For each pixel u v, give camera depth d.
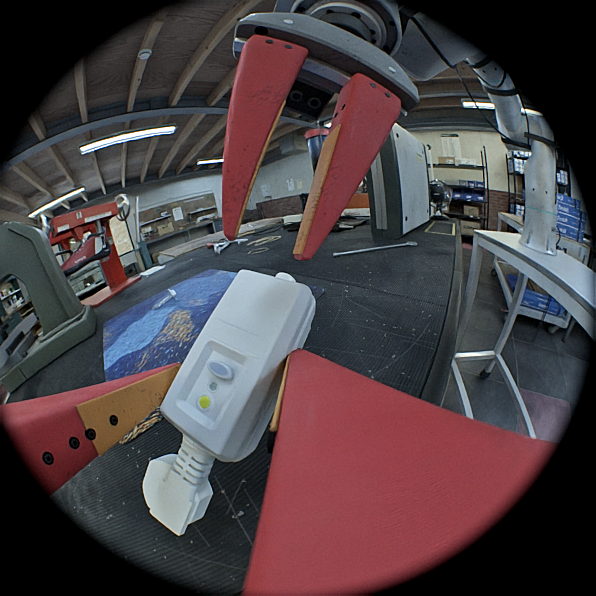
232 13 0.446
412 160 0.584
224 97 2.046
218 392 0.081
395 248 0.510
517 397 0.390
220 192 6.543
